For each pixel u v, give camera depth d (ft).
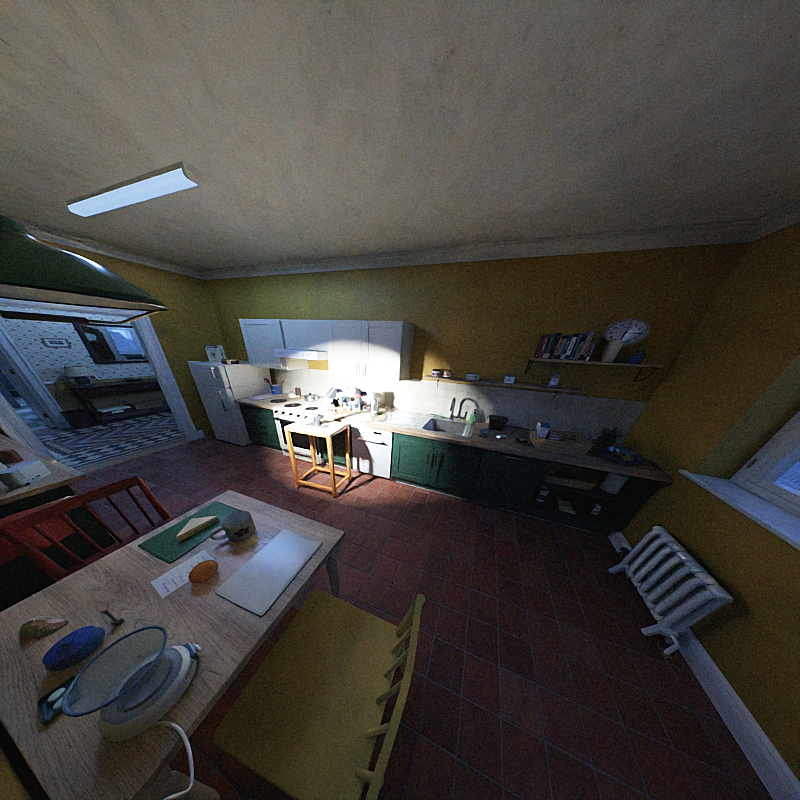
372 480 7.662
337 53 1.935
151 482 6.982
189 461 8.247
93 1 1.702
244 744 1.937
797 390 3.266
